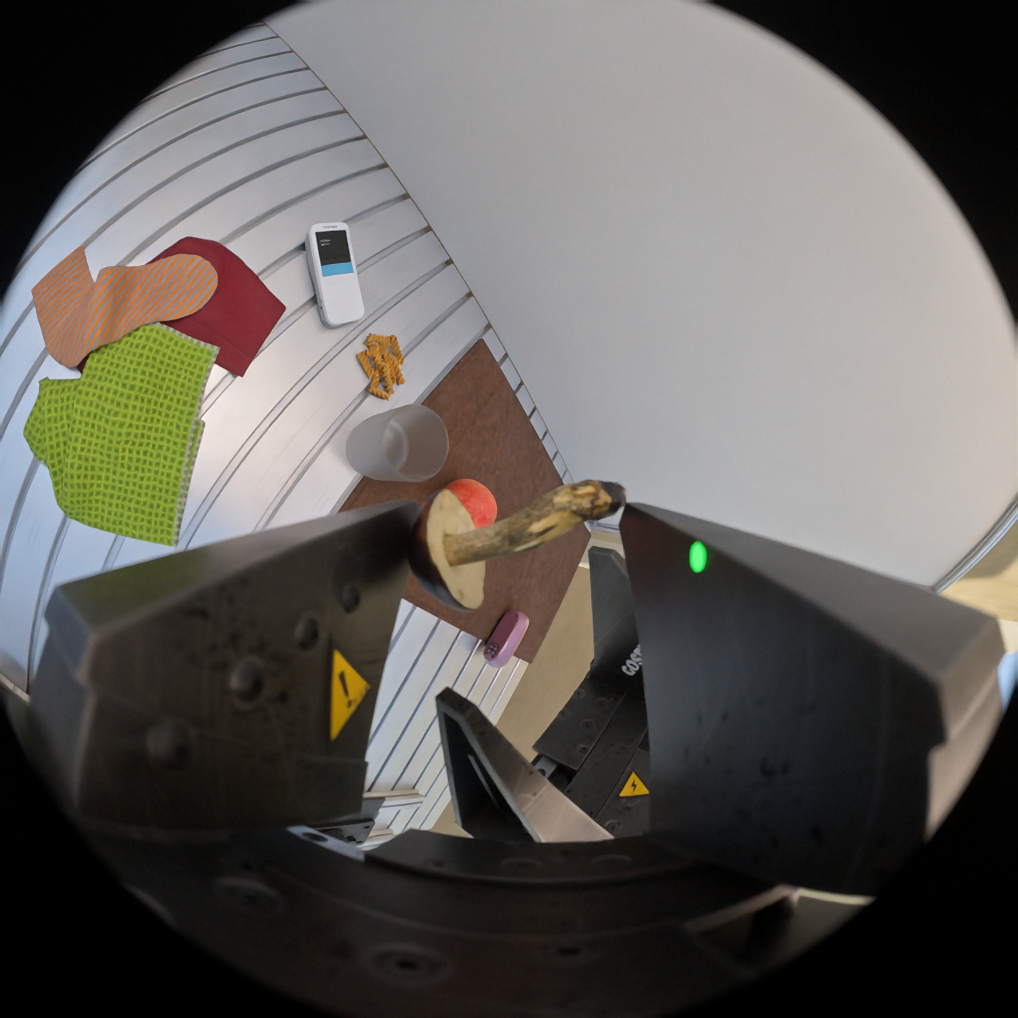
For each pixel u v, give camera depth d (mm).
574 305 370
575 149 191
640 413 473
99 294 73
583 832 61
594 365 441
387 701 411
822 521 405
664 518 66
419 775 479
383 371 325
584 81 116
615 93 119
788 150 86
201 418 203
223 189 137
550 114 161
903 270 85
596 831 62
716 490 515
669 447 498
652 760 52
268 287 219
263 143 135
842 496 341
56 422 77
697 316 296
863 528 346
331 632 51
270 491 269
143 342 130
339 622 54
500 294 404
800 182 105
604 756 121
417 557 78
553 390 527
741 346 292
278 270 221
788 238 160
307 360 274
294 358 263
